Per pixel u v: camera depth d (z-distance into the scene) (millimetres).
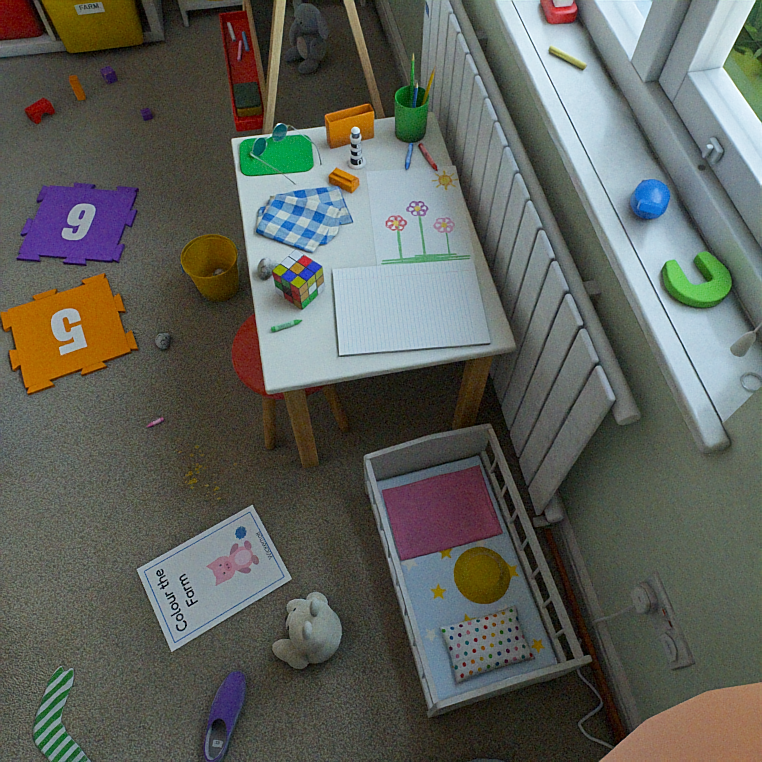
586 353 1070
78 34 2396
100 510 1651
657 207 1011
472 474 1587
